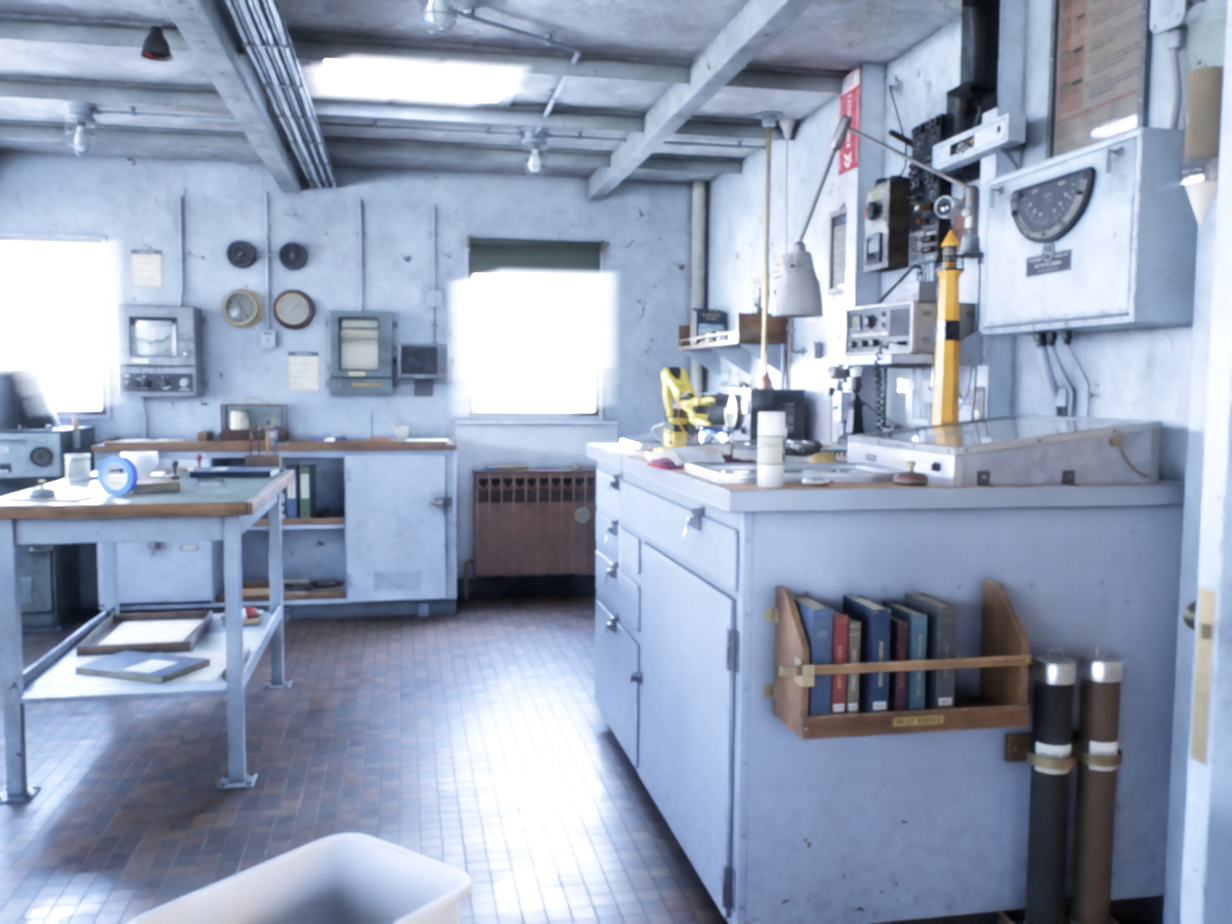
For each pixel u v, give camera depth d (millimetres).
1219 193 1236
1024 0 2976
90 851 2740
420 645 4930
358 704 4015
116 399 5608
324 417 5821
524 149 5244
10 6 3326
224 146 4993
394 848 1619
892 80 3799
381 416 5879
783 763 2214
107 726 3735
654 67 3835
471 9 3302
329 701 4050
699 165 5439
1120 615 2341
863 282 3895
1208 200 2144
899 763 2265
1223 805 1265
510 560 5931
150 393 5485
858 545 2207
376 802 3075
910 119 3667
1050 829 2221
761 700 2193
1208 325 2210
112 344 5583
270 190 5674
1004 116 2852
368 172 5763
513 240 5878
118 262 5557
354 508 5413
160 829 2878
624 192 6041
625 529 3298
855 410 3774
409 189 5812
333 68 3960
